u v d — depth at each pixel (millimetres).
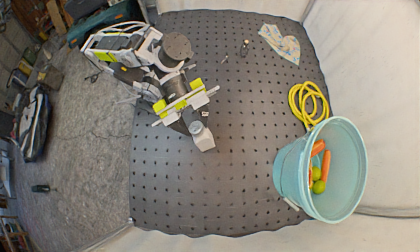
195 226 508
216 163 584
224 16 825
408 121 178
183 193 547
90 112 1376
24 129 860
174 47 269
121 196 1147
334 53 590
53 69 1272
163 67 304
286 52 735
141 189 543
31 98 980
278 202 537
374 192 311
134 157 580
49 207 954
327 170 477
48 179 1081
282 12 826
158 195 540
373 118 370
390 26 187
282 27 820
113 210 1096
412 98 152
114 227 1042
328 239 297
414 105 145
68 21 1645
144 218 507
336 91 621
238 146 604
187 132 400
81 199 1085
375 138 354
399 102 222
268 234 463
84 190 1121
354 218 330
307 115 618
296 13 797
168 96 357
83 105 1400
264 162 586
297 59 743
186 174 569
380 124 334
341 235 271
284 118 641
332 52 607
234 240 470
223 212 528
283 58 740
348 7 396
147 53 284
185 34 772
